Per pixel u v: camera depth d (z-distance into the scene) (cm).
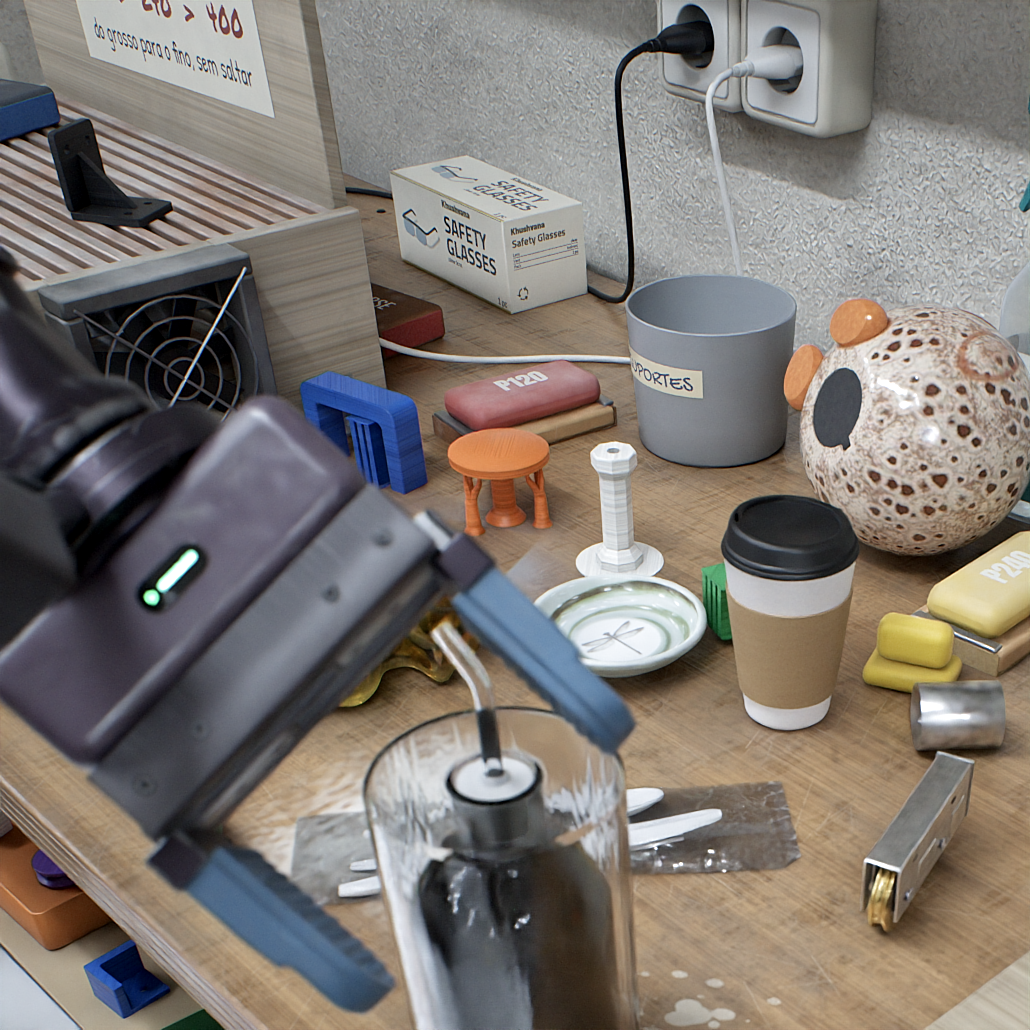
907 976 65.6
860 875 70.6
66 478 33.9
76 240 94.3
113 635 34.9
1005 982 62.9
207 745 35.4
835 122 102.4
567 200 120.4
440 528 37.0
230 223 96.8
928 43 98.9
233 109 101.8
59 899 123.6
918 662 81.2
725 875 70.4
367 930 67.0
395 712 79.6
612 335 118.3
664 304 103.0
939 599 83.7
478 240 119.8
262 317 98.0
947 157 101.9
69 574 28.0
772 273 117.9
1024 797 75.3
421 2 131.9
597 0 117.4
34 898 123.6
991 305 105.0
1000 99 97.1
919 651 80.7
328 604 35.6
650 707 80.4
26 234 95.4
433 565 36.4
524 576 90.3
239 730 35.5
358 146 148.3
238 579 35.2
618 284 126.6
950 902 69.3
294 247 97.2
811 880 70.3
